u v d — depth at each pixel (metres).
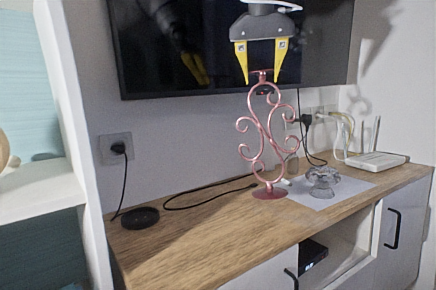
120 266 0.524
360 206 0.744
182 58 0.664
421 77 1.009
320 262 0.832
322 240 0.942
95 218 0.437
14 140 0.595
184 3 0.642
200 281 0.473
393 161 0.997
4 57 0.564
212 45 0.705
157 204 0.782
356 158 1.038
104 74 0.676
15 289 0.652
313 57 0.944
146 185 0.795
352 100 1.228
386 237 0.888
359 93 1.197
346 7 0.994
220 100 0.891
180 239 0.602
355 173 0.968
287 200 0.773
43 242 0.663
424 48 0.990
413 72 1.025
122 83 0.594
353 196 0.784
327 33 0.962
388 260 0.931
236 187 0.883
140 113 0.745
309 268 0.794
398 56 1.056
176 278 0.483
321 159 1.131
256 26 0.557
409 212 0.962
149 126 0.767
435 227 1.059
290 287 0.622
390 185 0.853
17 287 0.653
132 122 0.737
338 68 1.039
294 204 0.747
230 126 0.935
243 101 0.948
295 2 0.846
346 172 0.982
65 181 0.482
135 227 0.644
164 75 0.645
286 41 0.574
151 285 0.470
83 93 0.658
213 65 0.718
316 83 0.981
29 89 0.593
